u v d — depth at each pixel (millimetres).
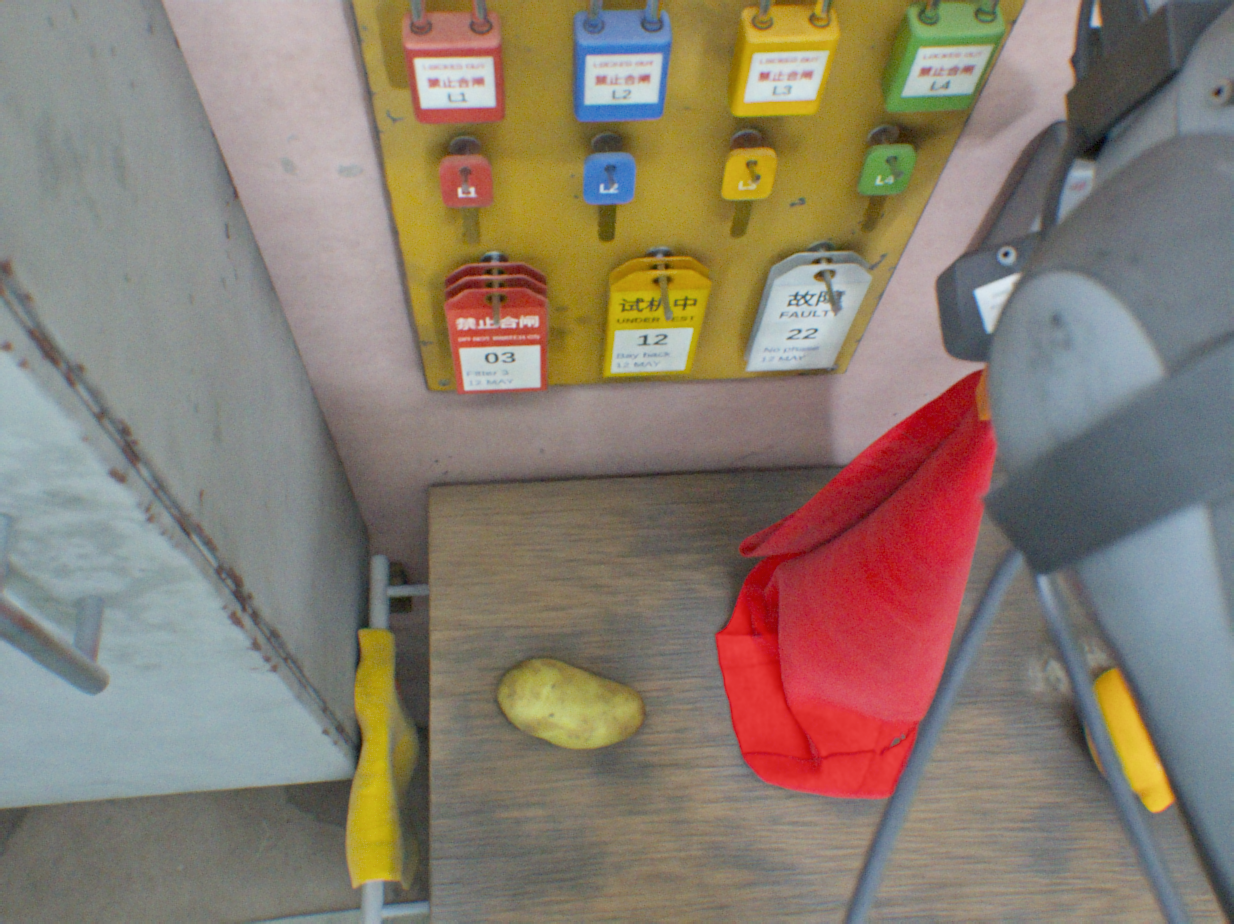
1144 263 204
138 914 1539
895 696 749
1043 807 810
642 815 793
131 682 605
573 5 461
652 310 636
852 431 872
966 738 828
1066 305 216
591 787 799
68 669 451
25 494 390
